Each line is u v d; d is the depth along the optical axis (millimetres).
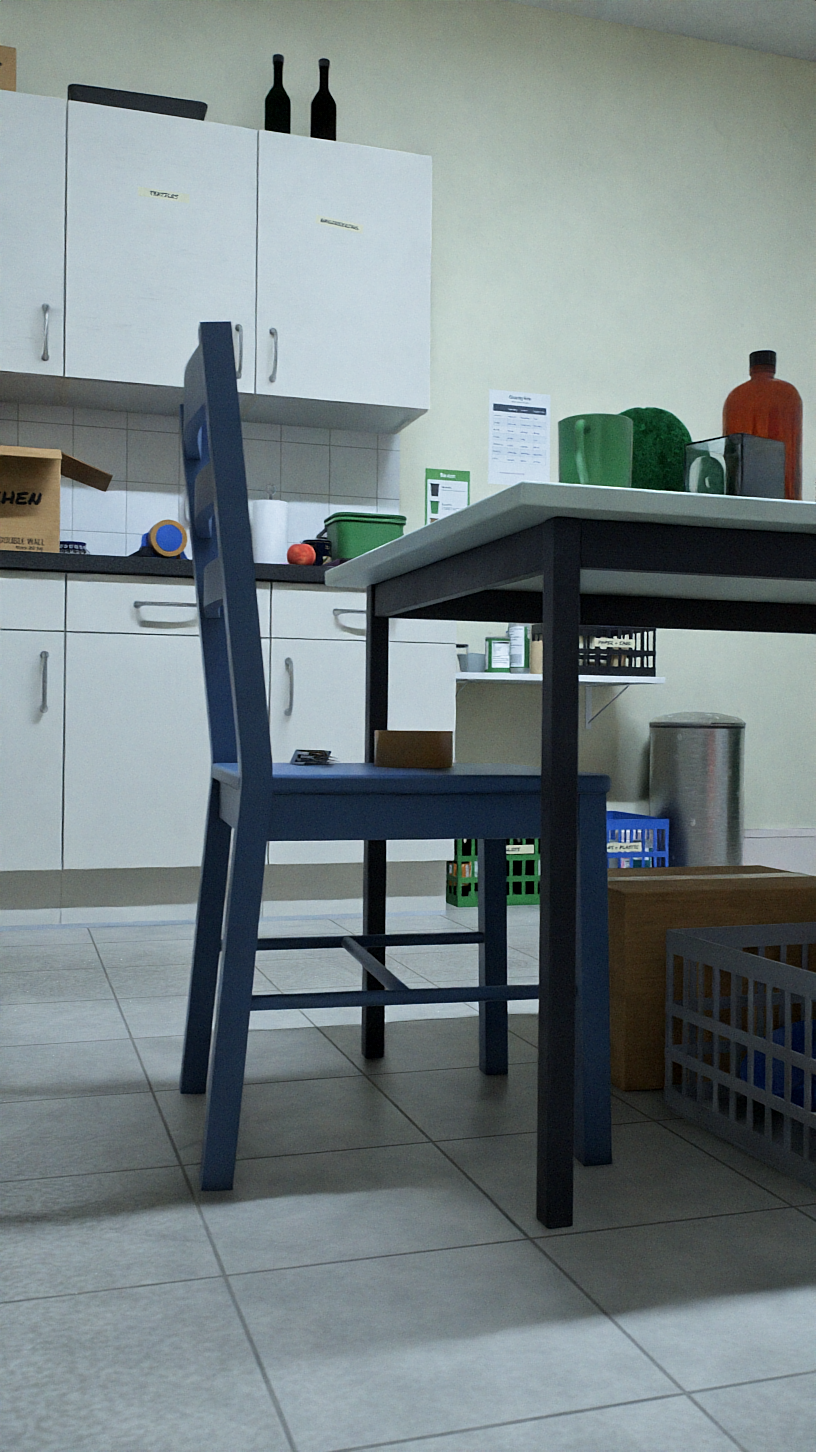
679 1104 1670
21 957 2733
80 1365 1008
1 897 3070
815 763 4369
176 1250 1230
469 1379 994
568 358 4085
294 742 3223
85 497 3621
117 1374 995
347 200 3518
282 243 3463
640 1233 1283
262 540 3632
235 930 1390
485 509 1324
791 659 4340
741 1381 995
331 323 3505
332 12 3846
